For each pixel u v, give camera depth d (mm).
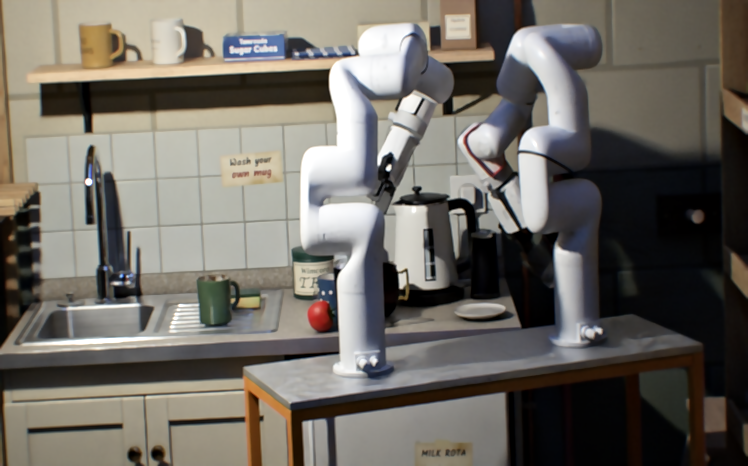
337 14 5324
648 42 5336
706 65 5347
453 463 4917
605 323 4852
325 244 4472
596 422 5480
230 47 5186
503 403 4897
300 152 5363
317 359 4659
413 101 4950
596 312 4670
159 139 5357
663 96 5357
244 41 5181
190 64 5180
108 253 5398
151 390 4926
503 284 5321
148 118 5361
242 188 5378
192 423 4927
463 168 5369
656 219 5403
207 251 5398
